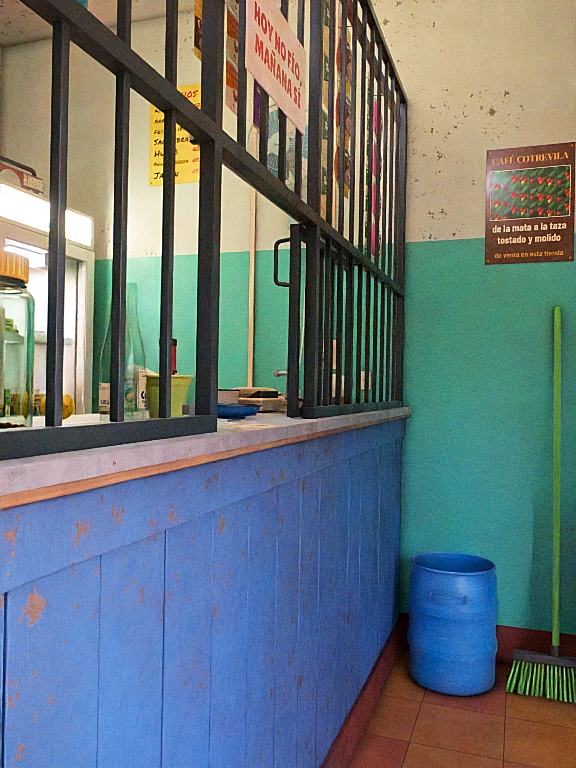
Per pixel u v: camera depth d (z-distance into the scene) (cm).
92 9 281.9
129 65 73.3
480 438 240.3
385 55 213.5
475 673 211.1
